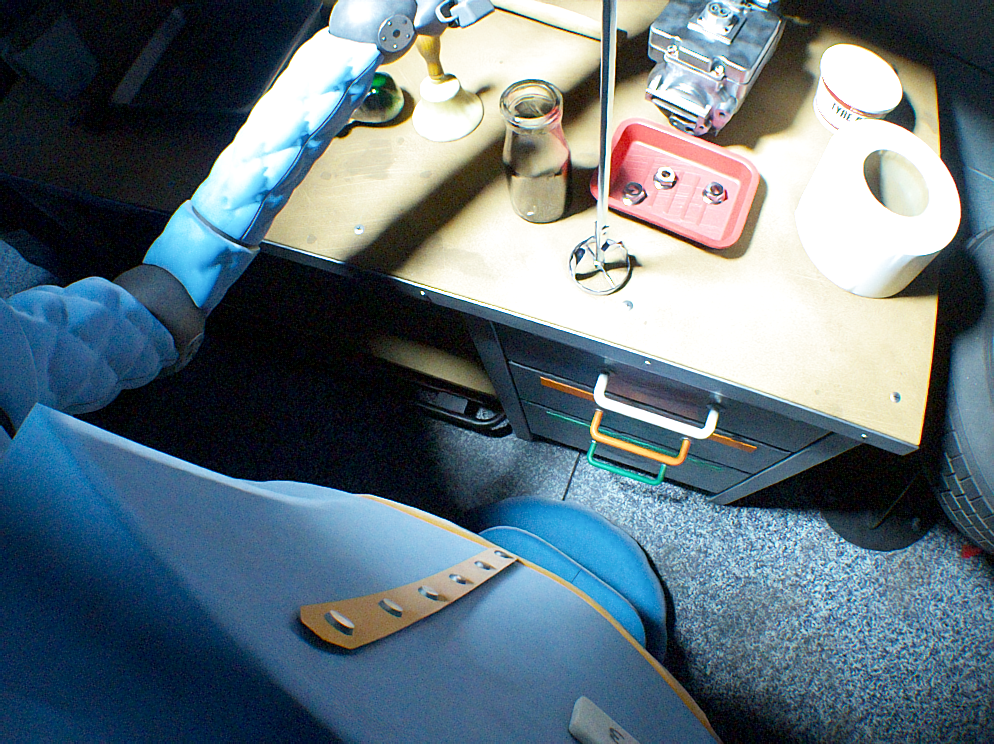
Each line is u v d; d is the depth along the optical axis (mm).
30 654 101
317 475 1515
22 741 76
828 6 718
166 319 444
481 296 636
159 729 101
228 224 459
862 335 575
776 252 612
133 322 380
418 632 216
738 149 653
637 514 1399
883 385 558
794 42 693
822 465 1359
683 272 618
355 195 691
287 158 453
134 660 112
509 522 1252
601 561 1207
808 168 636
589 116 686
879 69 586
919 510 1288
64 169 790
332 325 1268
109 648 113
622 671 325
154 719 103
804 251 609
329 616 164
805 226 594
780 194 631
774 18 547
